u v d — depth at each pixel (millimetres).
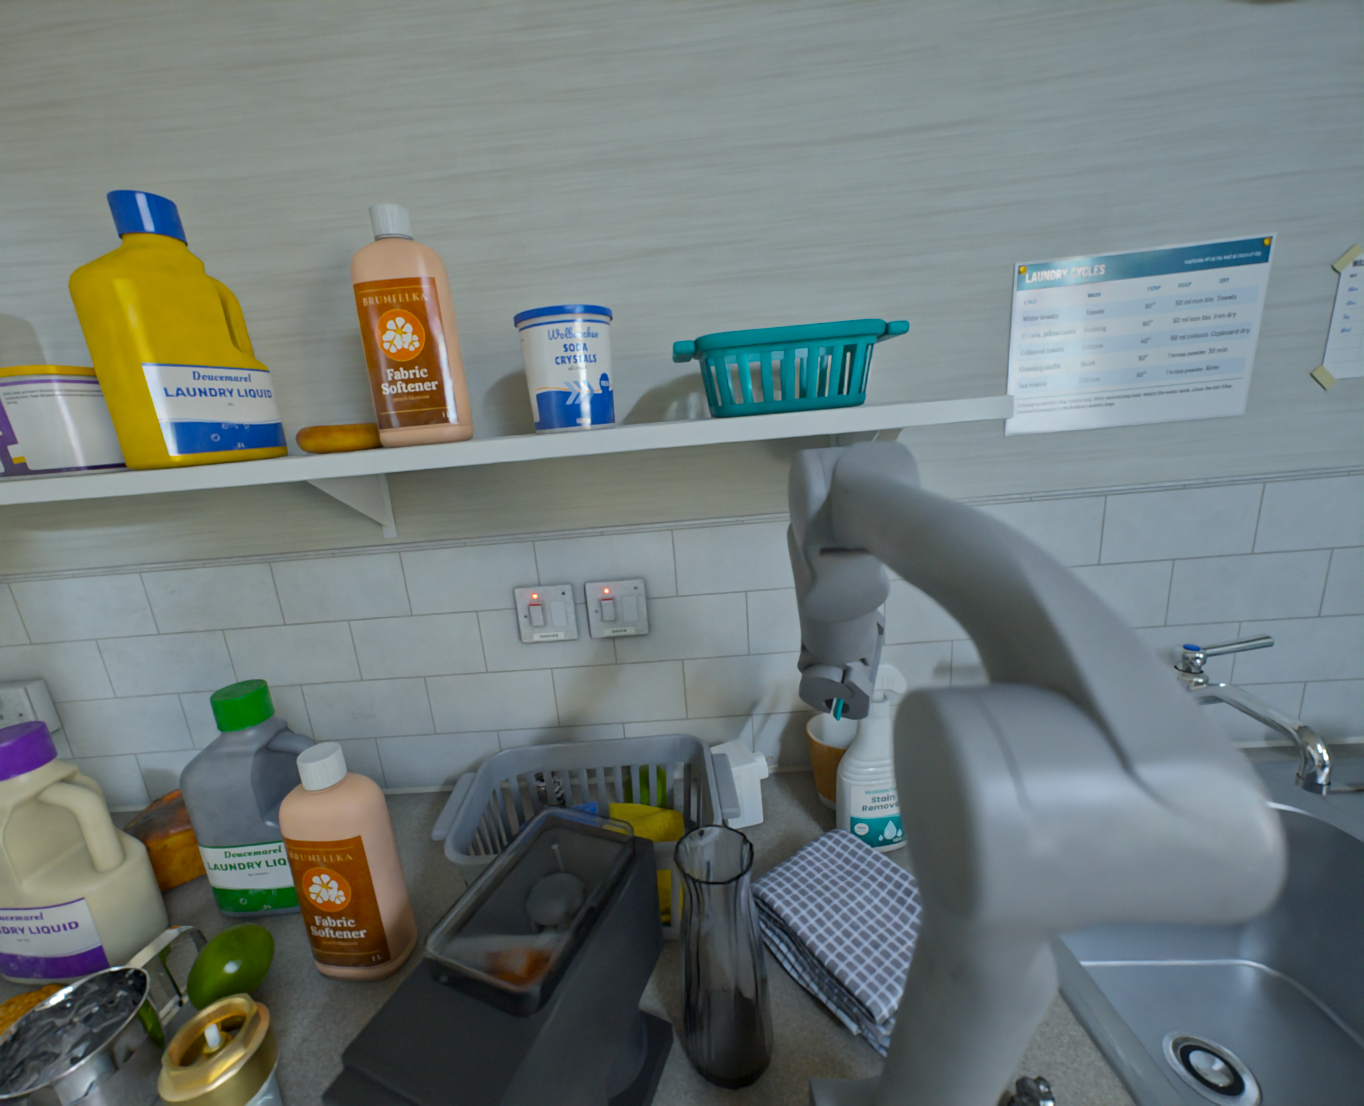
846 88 679
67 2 685
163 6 683
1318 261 709
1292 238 704
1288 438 759
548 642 851
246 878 680
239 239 740
